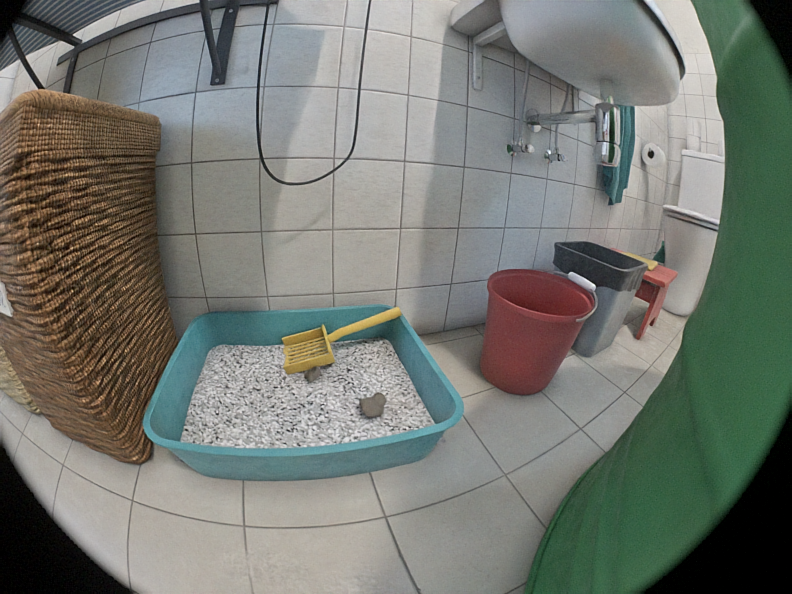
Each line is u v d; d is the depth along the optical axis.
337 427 0.362
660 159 0.761
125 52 0.297
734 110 0.063
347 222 0.575
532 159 0.670
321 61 0.462
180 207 0.458
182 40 0.349
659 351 0.520
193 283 0.506
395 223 0.607
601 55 0.301
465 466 0.328
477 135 0.604
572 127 0.688
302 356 0.528
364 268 0.615
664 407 0.129
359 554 0.176
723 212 0.117
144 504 0.134
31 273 0.097
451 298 0.712
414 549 0.187
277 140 0.486
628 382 0.443
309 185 0.531
